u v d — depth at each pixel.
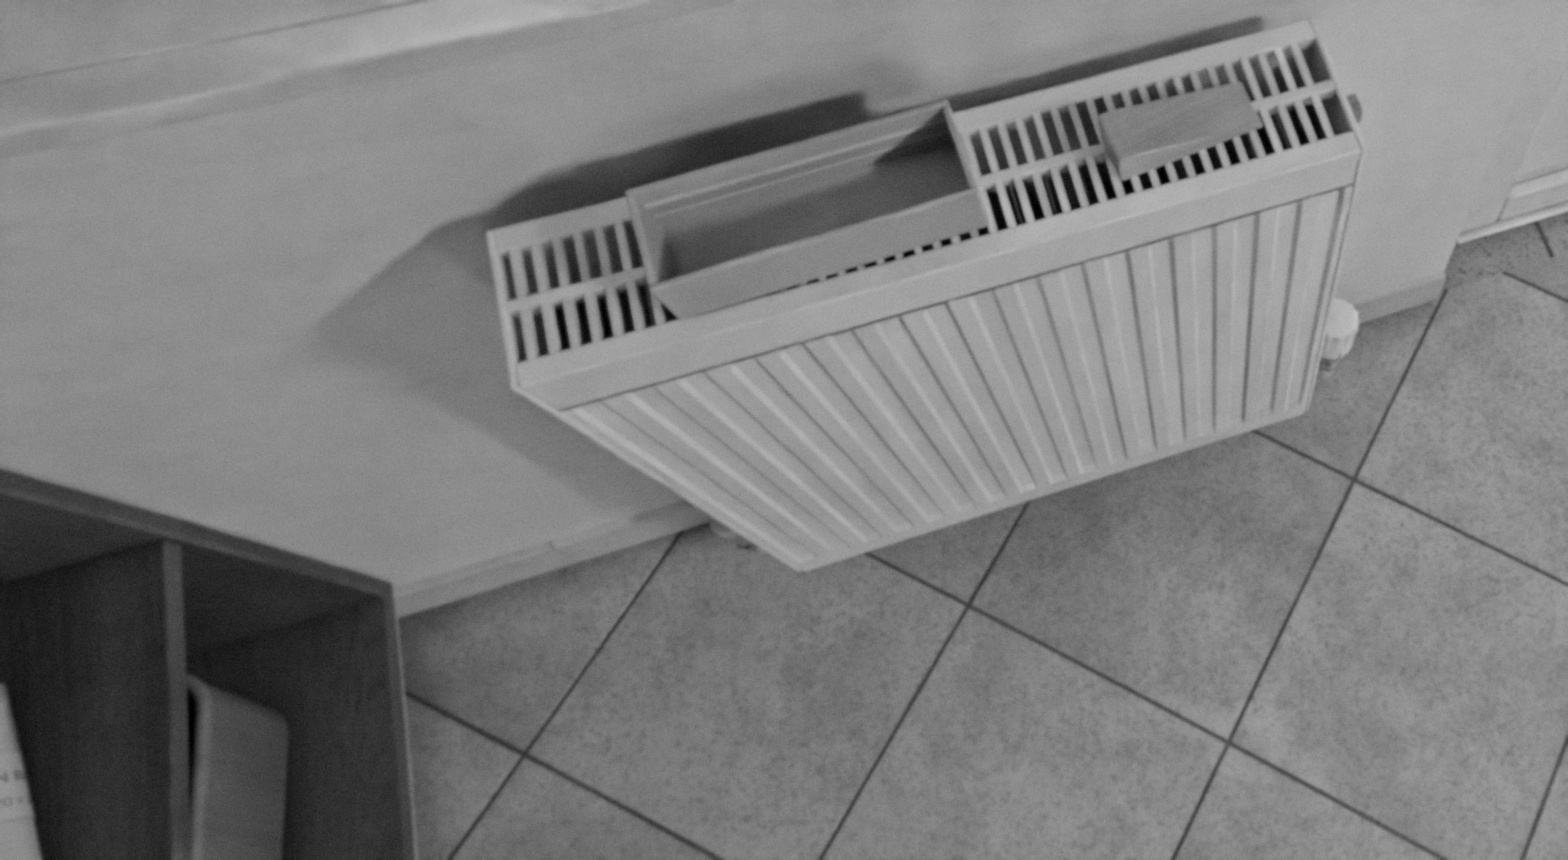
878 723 1.472
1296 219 0.982
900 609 1.516
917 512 1.329
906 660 1.497
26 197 0.769
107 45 0.701
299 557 1.283
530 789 1.443
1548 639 1.523
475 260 0.945
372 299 0.951
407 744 1.455
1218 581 1.536
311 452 1.123
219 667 1.369
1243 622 1.520
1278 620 1.522
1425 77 1.144
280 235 0.859
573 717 1.469
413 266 0.930
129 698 1.088
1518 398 1.626
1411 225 1.441
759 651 1.497
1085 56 0.949
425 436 1.159
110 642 1.103
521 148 0.850
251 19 0.709
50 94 0.690
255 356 0.972
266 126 0.769
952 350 1.000
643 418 0.927
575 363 0.836
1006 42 0.904
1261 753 1.470
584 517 1.437
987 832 1.435
